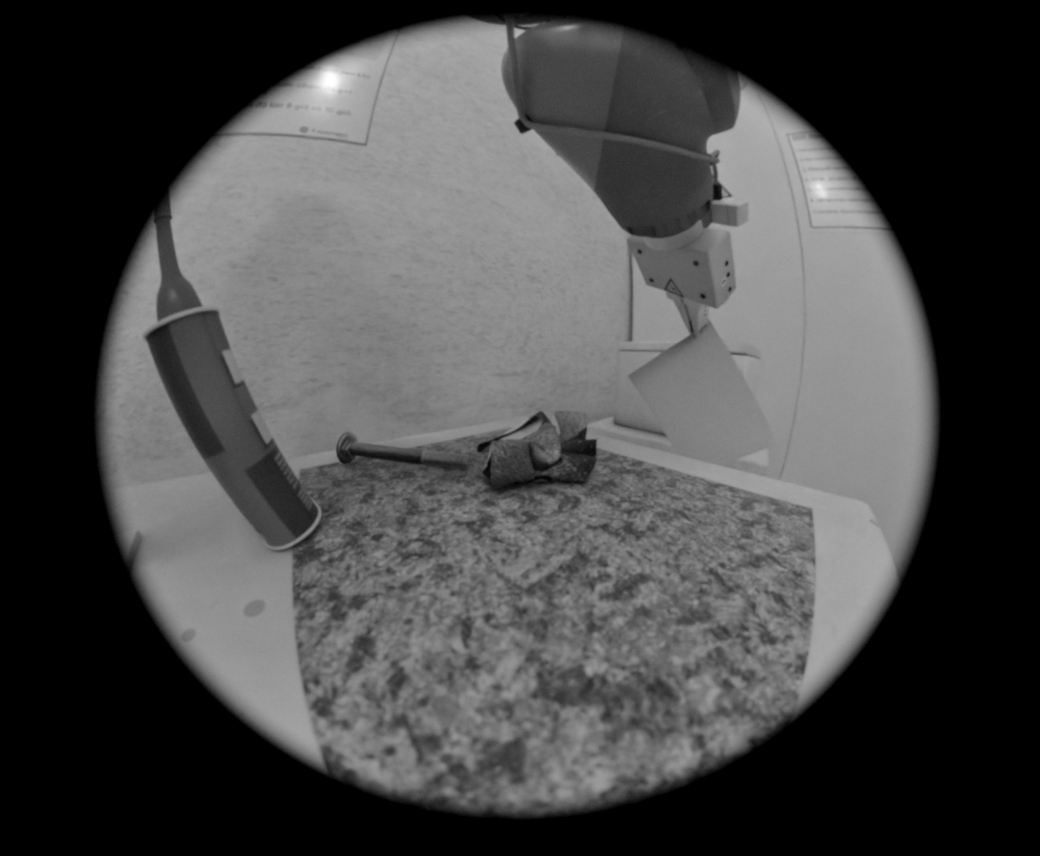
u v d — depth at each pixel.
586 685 0.076
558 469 0.251
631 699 0.068
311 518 0.161
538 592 0.129
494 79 0.446
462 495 0.237
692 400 0.373
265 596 0.103
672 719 0.056
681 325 0.849
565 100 0.105
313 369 0.410
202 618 0.072
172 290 0.086
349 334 0.438
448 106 0.413
